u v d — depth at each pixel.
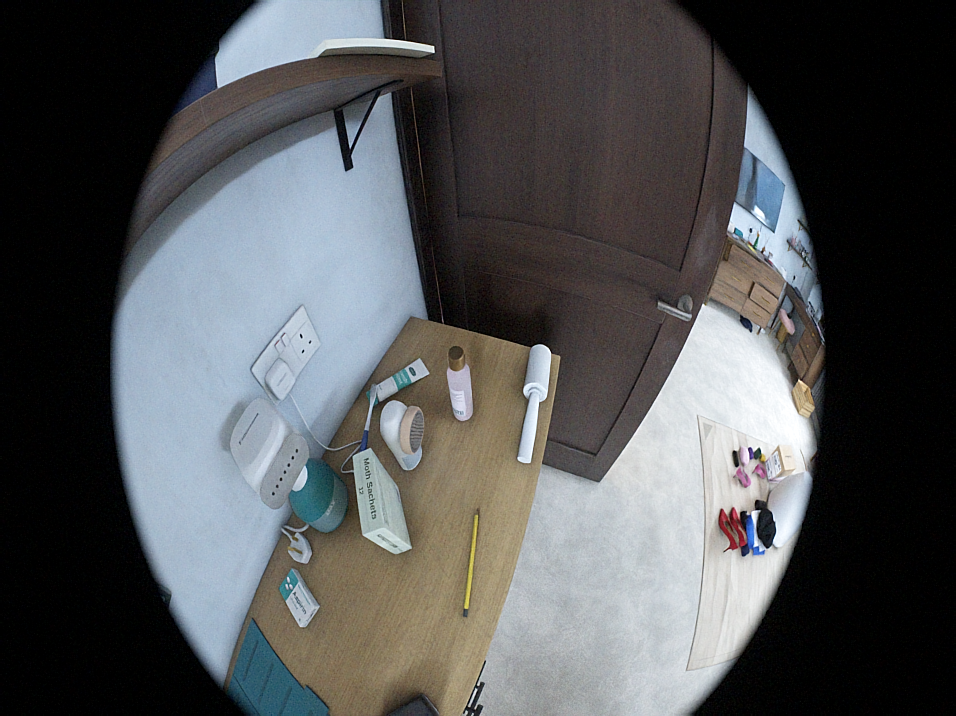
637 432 1.339
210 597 0.174
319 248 0.406
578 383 0.878
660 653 0.554
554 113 0.417
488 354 0.645
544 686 0.639
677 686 0.373
